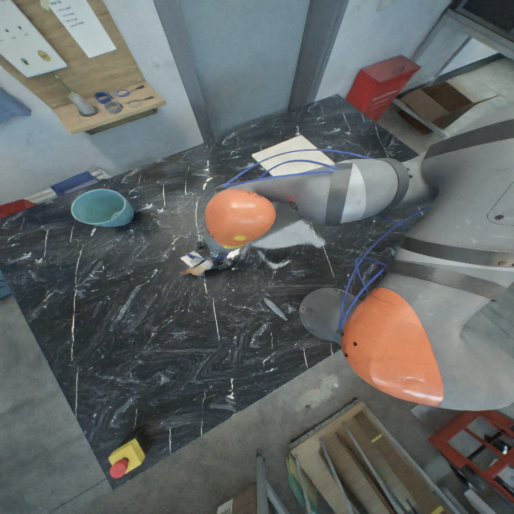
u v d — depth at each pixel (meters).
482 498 1.101
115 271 0.682
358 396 1.235
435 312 0.238
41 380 1.223
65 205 0.754
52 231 0.721
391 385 0.248
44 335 0.617
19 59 0.612
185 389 0.582
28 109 0.739
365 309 0.305
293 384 1.246
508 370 0.228
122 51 0.730
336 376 1.265
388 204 0.285
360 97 1.512
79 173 1.118
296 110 0.929
